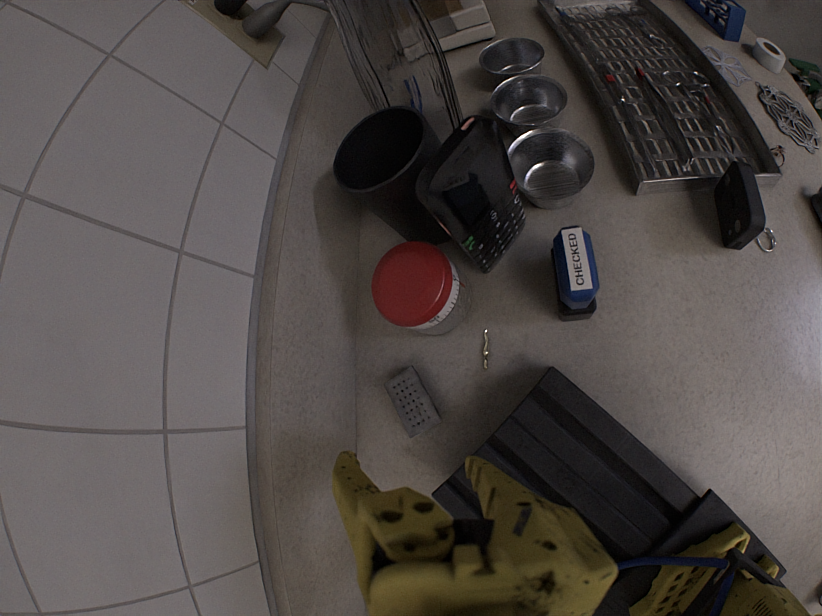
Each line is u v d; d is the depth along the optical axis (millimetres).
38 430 62
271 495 174
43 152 64
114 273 113
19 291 61
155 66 116
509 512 70
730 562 52
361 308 291
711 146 159
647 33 185
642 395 169
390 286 206
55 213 78
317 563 189
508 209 187
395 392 245
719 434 132
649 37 185
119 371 111
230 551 142
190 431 144
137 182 123
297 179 231
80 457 79
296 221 229
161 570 95
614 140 206
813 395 85
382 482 246
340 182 196
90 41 65
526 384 211
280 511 174
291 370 210
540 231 227
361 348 283
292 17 235
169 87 131
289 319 214
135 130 116
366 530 76
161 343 137
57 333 81
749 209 108
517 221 209
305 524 191
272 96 221
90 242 99
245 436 180
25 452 51
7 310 54
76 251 92
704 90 159
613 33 212
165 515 113
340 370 260
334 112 283
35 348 68
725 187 135
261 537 172
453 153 124
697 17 152
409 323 202
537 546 55
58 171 75
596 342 193
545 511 75
